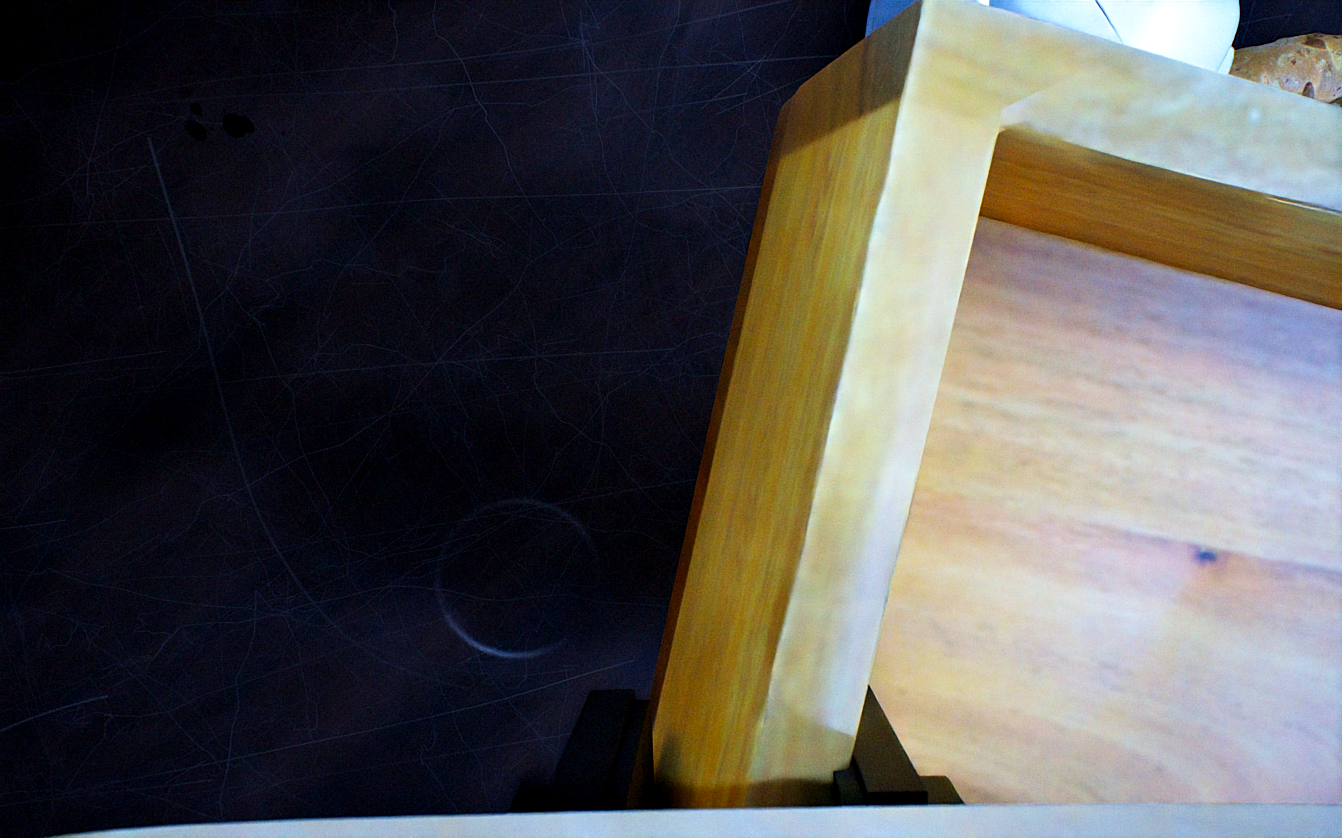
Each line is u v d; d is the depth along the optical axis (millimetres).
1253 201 107
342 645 411
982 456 146
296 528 404
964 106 98
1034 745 152
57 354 387
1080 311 147
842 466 100
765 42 403
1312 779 159
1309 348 153
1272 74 398
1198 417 151
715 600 125
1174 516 152
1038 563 149
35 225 381
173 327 391
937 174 98
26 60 375
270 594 406
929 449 145
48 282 384
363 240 395
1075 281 146
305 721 413
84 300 386
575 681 424
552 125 397
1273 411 153
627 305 408
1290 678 157
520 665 420
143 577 400
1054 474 148
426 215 396
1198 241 130
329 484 404
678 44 399
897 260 98
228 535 402
